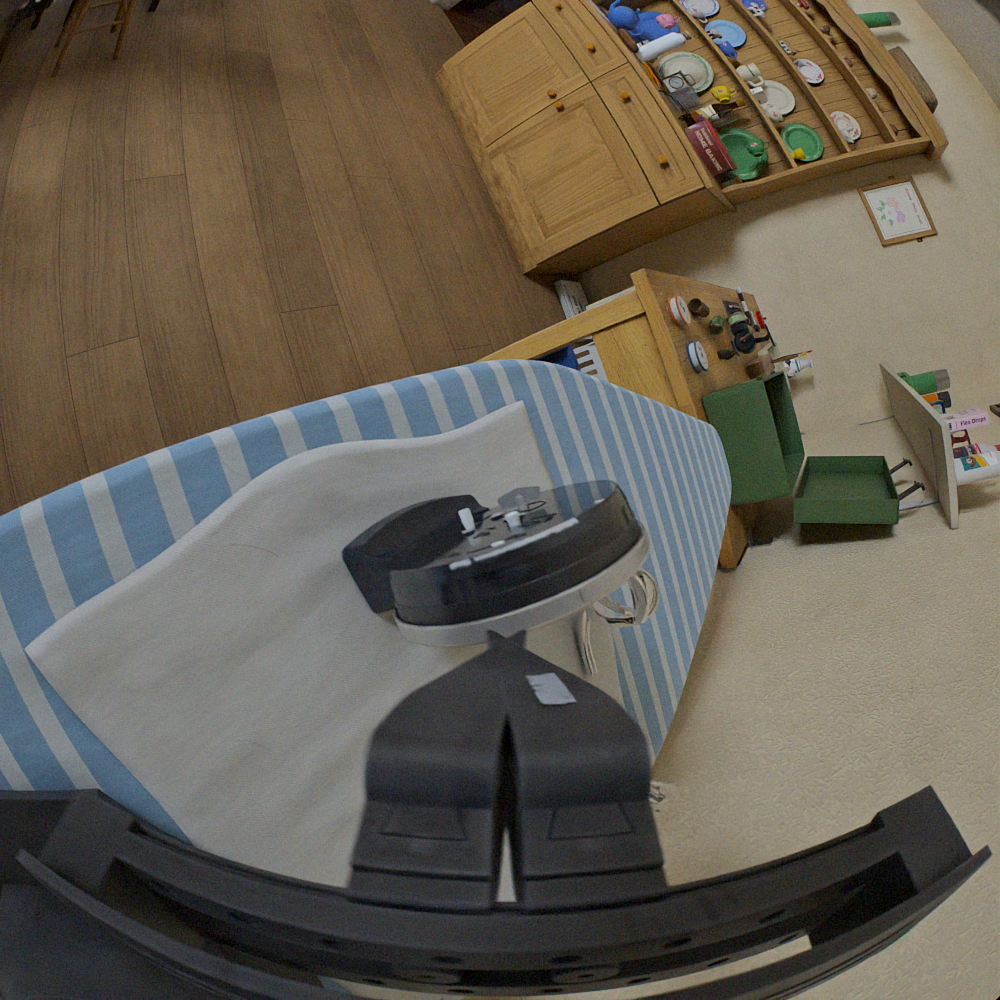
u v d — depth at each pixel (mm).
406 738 67
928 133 789
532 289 1941
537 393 334
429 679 231
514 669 102
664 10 1278
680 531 473
